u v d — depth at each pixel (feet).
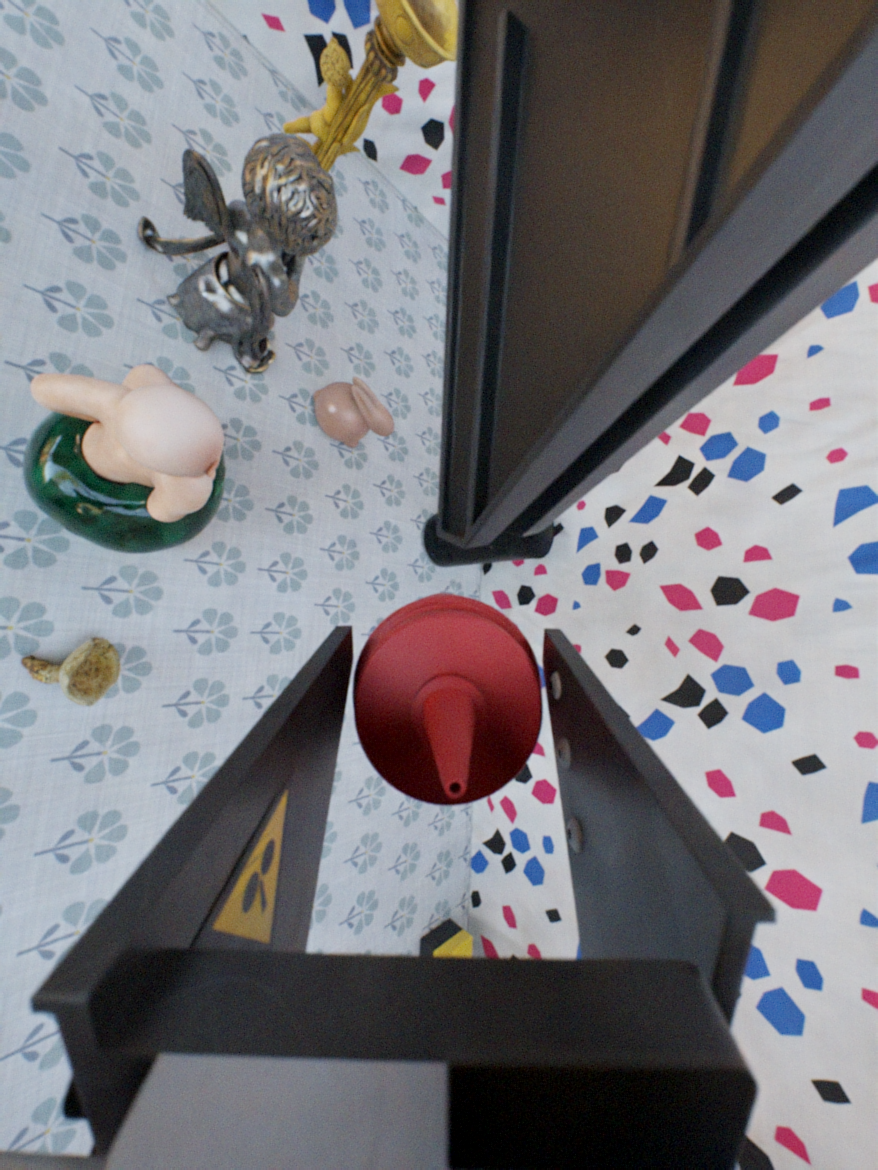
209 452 0.854
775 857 1.331
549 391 0.177
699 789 1.514
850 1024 1.157
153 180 1.380
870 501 1.283
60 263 1.191
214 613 1.426
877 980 1.133
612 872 0.197
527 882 1.979
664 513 1.748
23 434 1.111
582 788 0.243
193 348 1.437
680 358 0.172
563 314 0.165
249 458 1.552
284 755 0.206
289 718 0.212
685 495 1.695
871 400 1.313
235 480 1.509
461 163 0.185
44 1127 1.037
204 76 1.525
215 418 0.871
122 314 1.293
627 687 1.761
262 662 1.532
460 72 0.173
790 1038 1.242
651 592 1.742
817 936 1.233
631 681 1.752
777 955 1.292
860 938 1.168
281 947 0.204
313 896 0.254
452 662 0.293
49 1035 1.059
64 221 1.203
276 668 1.568
